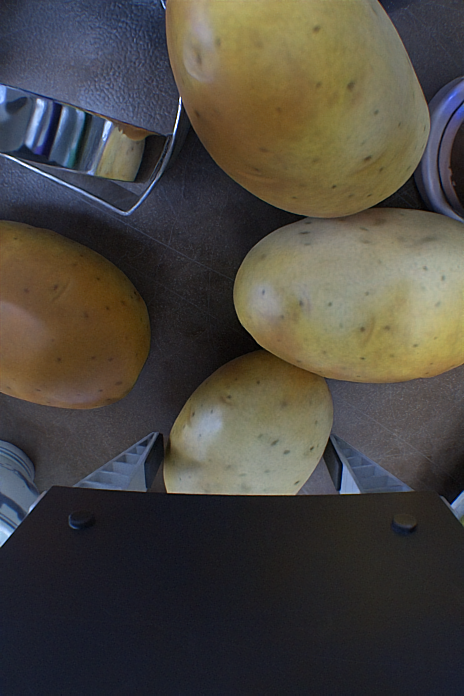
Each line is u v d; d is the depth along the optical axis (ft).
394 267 0.394
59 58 0.440
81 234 0.564
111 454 0.787
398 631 0.202
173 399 0.714
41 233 0.471
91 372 0.479
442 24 0.410
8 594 0.223
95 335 0.462
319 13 0.199
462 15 0.402
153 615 0.219
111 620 0.212
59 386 0.477
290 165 0.277
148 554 0.275
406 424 0.743
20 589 0.229
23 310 0.431
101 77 0.455
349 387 0.699
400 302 0.392
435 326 0.396
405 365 0.425
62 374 0.468
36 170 0.382
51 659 0.180
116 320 0.477
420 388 0.700
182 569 0.261
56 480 0.833
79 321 0.450
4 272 0.426
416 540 0.284
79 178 0.417
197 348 0.661
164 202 0.542
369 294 0.396
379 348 0.412
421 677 0.169
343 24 0.208
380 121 0.260
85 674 0.174
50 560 0.260
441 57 0.433
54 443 0.776
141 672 0.179
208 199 0.540
